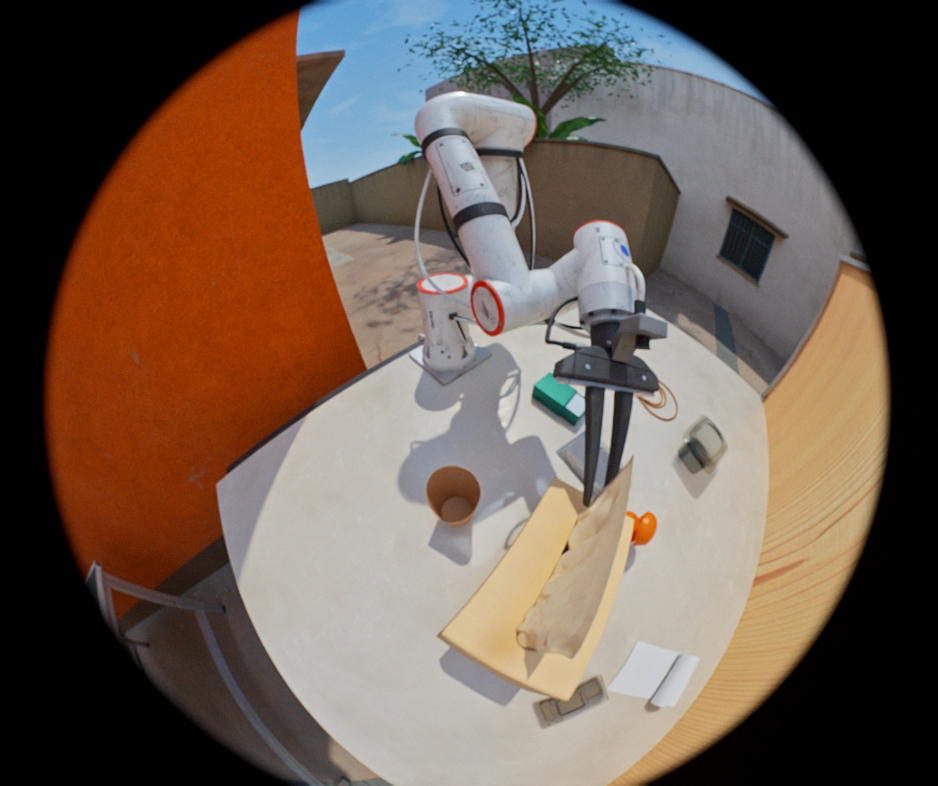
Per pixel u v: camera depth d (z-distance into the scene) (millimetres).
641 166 1374
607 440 482
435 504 367
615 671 172
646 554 312
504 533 374
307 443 492
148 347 220
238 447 583
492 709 157
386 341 1889
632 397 231
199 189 145
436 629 266
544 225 2952
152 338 224
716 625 149
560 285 300
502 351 679
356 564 332
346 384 616
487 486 432
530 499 412
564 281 290
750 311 2377
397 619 274
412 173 4077
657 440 470
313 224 422
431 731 120
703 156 1312
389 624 266
